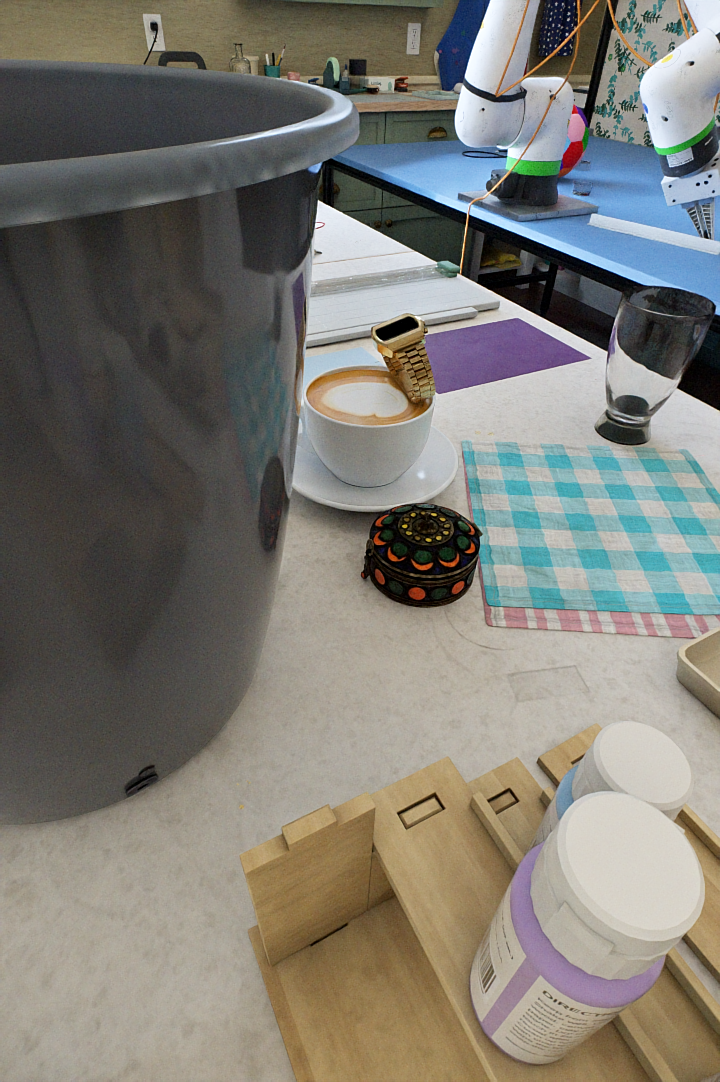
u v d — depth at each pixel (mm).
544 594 408
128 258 123
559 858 114
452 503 487
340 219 1166
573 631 387
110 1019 232
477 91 1303
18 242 107
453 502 488
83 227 112
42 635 172
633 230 1393
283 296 178
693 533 463
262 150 125
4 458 131
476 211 1554
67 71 288
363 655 368
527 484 506
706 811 300
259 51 2586
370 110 2451
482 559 433
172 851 279
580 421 594
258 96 251
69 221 110
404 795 227
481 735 329
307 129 140
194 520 185
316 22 2619
